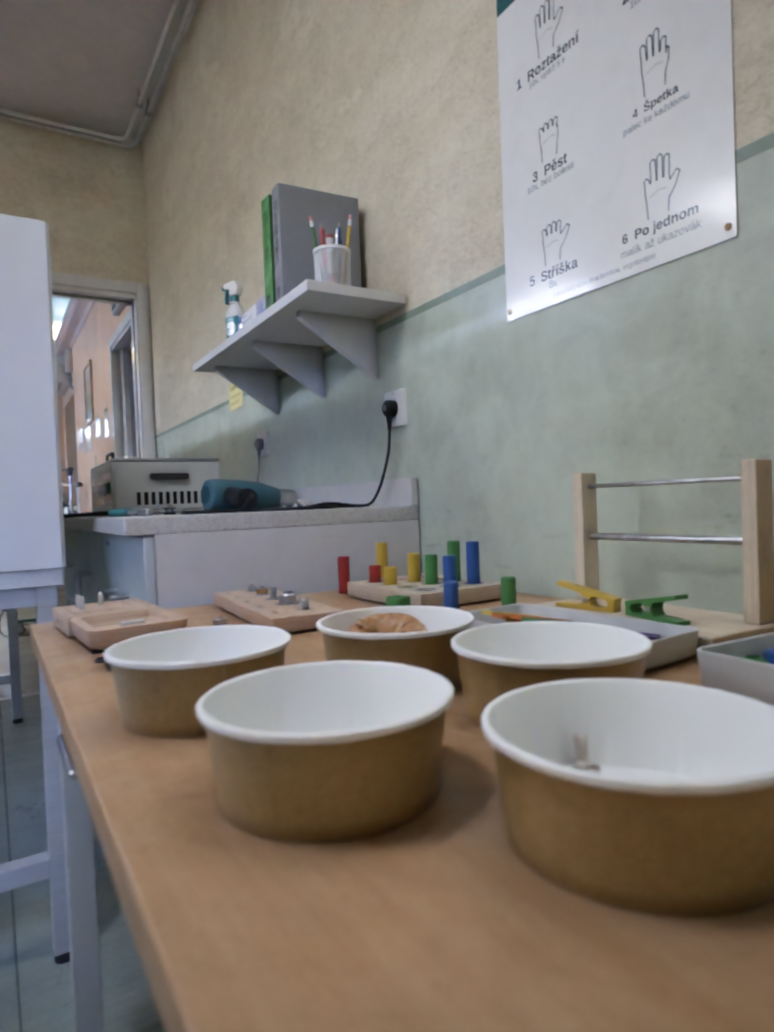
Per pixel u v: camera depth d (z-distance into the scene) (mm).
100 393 5240
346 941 255
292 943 255
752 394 809
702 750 368
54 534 1315
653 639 640
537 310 1109
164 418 3432
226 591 1220
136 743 482
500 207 1179
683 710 377
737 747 351
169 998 238
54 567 1315
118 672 505
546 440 1108
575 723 393
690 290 873
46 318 1307
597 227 994
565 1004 219
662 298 909
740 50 802
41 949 1385
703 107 843
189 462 2133
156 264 3427
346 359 1700
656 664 622
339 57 1658
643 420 944
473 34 1219
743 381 817
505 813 320
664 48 886
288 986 232
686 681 585
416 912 271
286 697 453
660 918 261
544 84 1072
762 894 266
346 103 1638
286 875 302
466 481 1298
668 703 382
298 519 1294
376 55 1509
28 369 1291
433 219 1351
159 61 2957
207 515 1202
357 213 1566
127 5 2623
